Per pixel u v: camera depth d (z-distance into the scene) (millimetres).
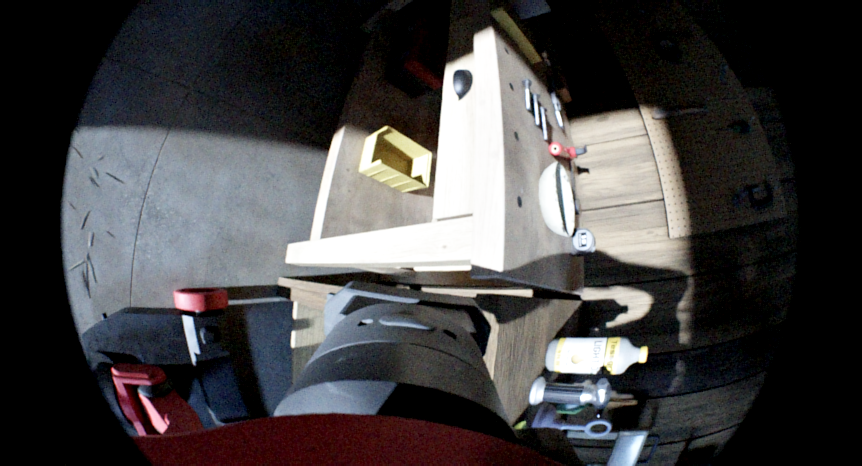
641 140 746
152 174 547
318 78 1118
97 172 318
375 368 70
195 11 544
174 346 449
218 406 487
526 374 395
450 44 657
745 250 390
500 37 507
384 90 1105
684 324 518
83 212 260
